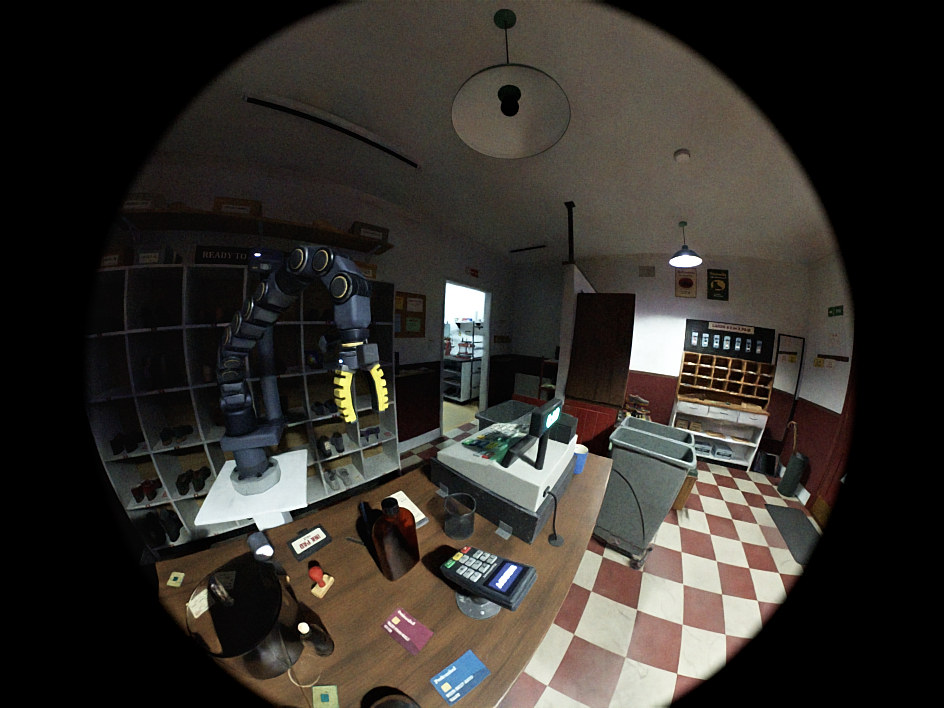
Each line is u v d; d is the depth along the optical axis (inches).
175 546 18.94
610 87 18.85
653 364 97.54
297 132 28.18
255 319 11.51
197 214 22.61
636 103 20.15
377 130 34.21
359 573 13.09
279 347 52.00
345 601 10.37
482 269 120.25
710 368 76.29
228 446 15.29
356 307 10.17
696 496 54.38
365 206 64.04
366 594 11.39
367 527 17.97
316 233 48.51
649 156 32.66
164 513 20.06
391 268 78.05
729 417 65.01
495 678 6.26
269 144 28.24
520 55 16.64
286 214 45.53
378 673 5.89
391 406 73.89
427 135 37.80
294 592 9.63
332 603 9.89
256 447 17.50
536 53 15.78
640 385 103.18
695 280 76.76
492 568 11.38
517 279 148.19
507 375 158.60
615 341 61.59
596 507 21.68
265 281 10.49
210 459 30.37
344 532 17.03
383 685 5.20
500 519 19.62
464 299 183.44
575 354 70.15
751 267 55.08
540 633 9.10
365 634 8.30
